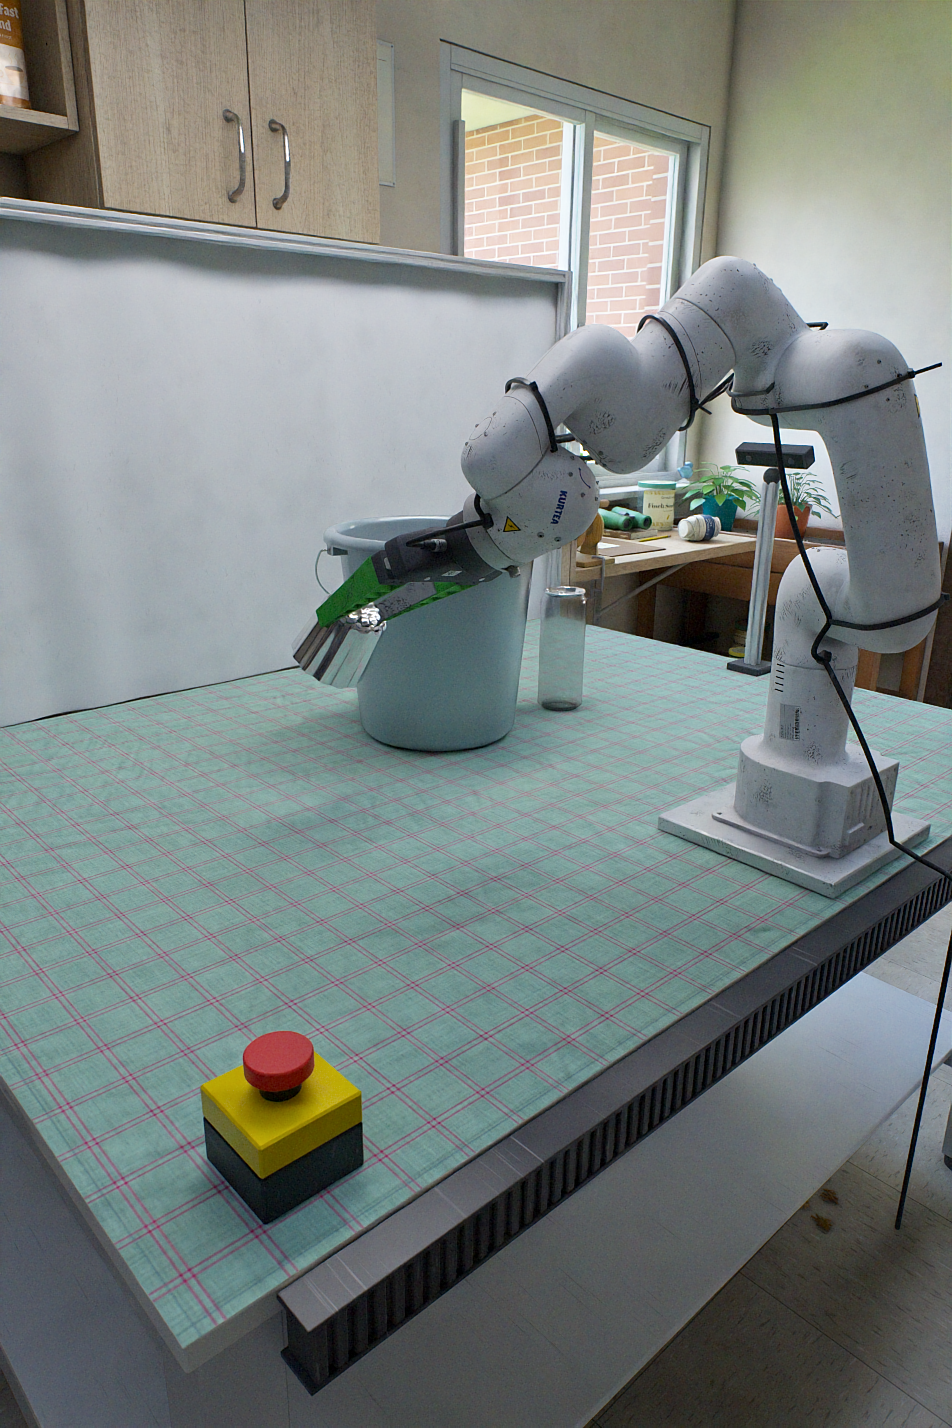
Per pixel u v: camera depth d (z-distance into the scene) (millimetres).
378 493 1640
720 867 947
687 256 3186
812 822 932
